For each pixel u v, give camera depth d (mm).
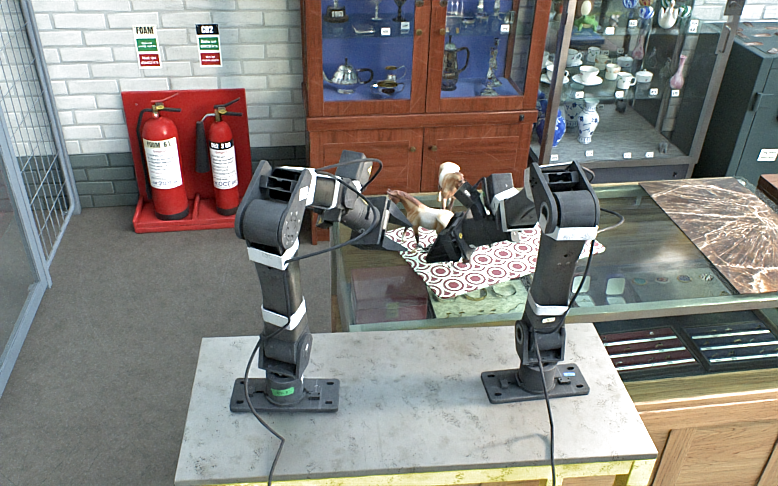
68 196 3443
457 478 1185
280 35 3259
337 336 1418
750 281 1621
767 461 1921
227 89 3327
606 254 2150
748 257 1704
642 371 1746
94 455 2295
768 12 3577
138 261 3203
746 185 3453
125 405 2479
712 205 1911
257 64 3315
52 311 2892
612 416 1262
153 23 3141
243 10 3175
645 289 2058
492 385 1303
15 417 2418
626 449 1200
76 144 3386
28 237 2803
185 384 2572
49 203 3526
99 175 3488
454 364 1361
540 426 1237
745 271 1654
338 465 1154
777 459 1918
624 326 1926
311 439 1197
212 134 3270
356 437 1204
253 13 3185
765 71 3124
